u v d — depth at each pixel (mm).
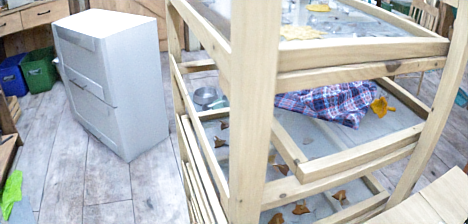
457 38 317
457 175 358
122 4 2648
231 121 264
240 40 206
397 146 433
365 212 533
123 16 1522
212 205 545
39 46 2446
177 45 712
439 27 4333
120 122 1468
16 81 2182
